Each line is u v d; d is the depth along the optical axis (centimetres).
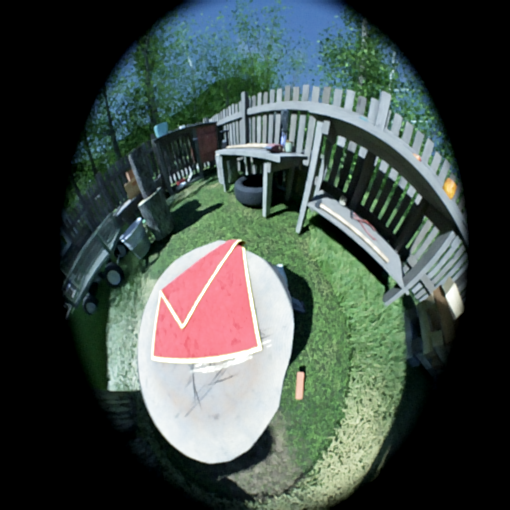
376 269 65.8
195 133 131.0
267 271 29.9
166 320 18.2
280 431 20.9
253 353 18.1
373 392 18.1
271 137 115.0
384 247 51.2
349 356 37.6
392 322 35.8
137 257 61.6
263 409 11.5
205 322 20.3
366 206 72.8
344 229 58.2
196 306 22.1
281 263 76.3
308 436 17.4
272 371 16.1
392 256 45.8
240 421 9.7
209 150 172.9
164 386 9.5
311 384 33.4
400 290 32.2
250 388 13.9
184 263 29.5
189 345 16.6
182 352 15.3
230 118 132.8
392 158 23.2
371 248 48.8
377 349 30.6
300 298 61.3
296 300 56.8
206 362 15.6
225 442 6.5
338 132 50.7
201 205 125.1
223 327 20.3
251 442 7.2
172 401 8.3
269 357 17.7
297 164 100.1
